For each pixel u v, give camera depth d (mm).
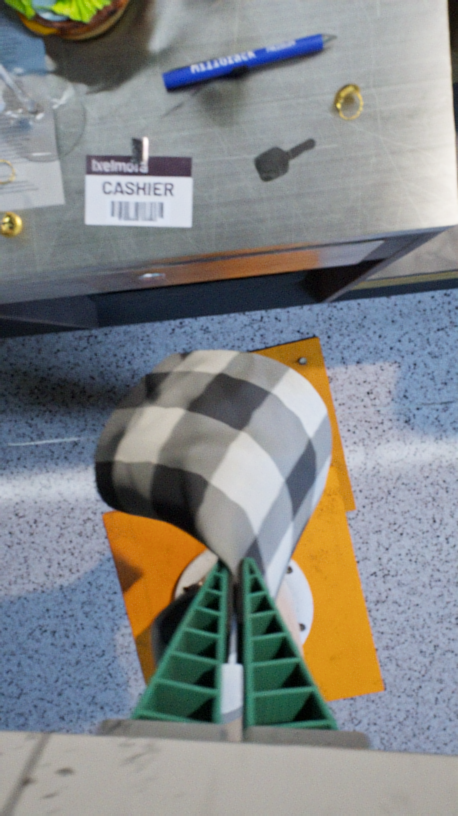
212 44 414
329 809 80
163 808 79
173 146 423
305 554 484
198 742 90
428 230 434
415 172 417
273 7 410
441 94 410
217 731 109
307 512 256
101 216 430
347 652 491
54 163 428
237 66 407
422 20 406
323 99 415
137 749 88
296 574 475
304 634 481
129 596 495
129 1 414
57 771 84
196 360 256
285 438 217
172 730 109
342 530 480
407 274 774
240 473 194
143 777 84
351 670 492
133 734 108
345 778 85
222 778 84
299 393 232
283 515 213
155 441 212
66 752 87
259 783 84
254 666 132
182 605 214
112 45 418
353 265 758
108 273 462
